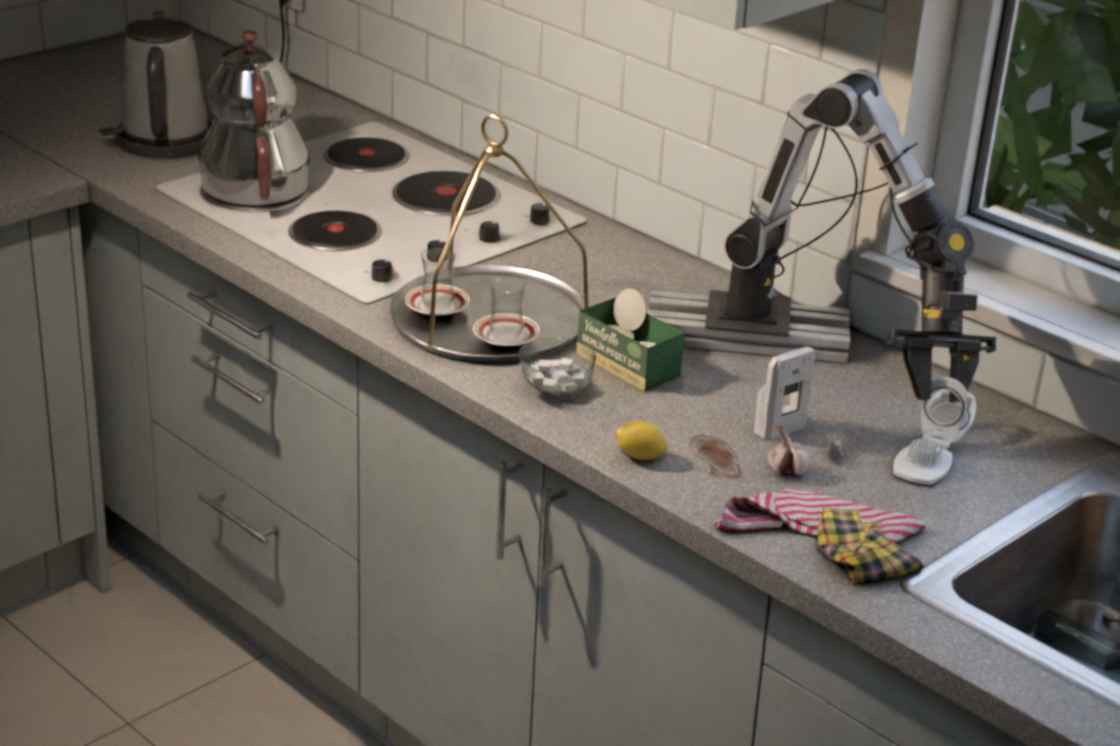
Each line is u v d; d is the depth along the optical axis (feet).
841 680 8.130
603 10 10.592
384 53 12.126
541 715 9.826
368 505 10.395
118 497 12.552
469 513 9.727
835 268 9.951
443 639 10.271
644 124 10.637
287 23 12.788
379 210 11.002
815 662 8.211
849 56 9.459
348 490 10.494
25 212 10.997
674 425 9.038
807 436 9.002
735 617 8.493
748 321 9.676
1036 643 7.650
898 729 7.977
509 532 9.528
